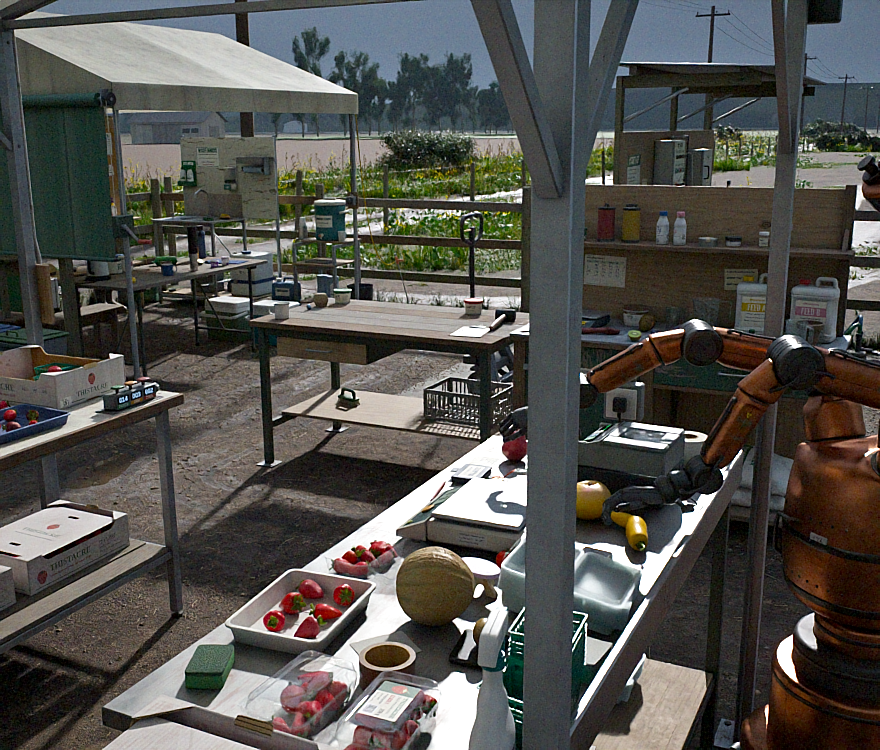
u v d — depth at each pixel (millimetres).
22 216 3795
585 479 2517
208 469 5353
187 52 8102
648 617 1845
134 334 6605
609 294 4919
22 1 3564
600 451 2480
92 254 6562
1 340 6221
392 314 5375
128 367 7707
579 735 1497
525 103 910
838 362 2014
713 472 2082
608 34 1139
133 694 1664
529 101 908
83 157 6421
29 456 2972
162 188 21779
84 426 3177
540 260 1039
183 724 1433
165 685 1690
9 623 3104
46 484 3908
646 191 4727
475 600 1984
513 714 1441
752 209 4531
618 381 2387
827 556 2214
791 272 4515
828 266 4440
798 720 2350
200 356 8058
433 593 1814
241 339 8627
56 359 3754
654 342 2356
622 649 1691
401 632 1857
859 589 2187
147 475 5289
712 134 8161
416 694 1535
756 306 4444
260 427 6123
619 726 2577
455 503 2276
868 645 2290
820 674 2332
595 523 2364
